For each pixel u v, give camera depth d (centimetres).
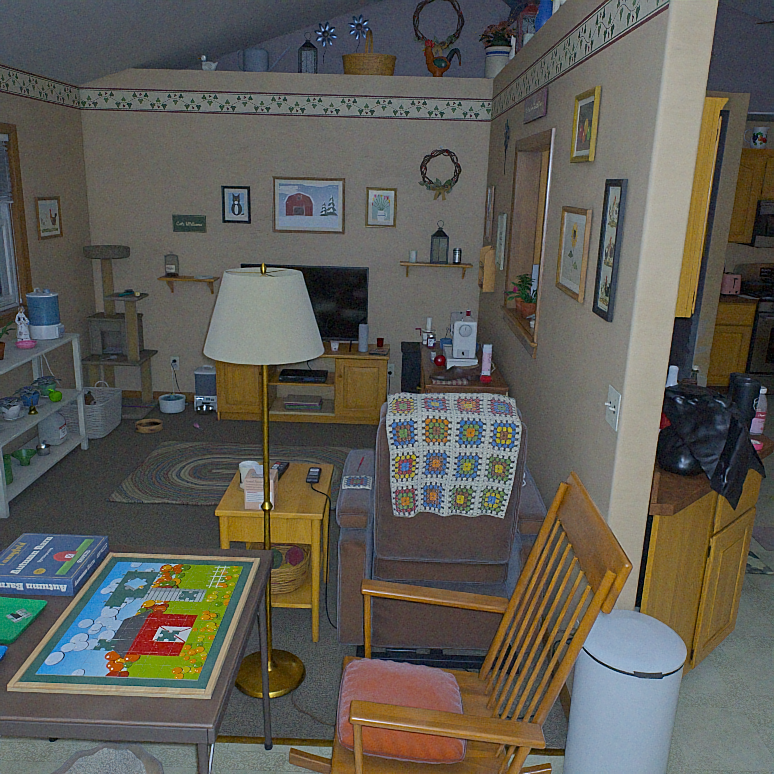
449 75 598.0
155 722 154.2
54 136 512.0
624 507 221.7
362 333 566.8
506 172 458.8
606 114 239.7
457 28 584.4
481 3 583.2
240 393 560.3
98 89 548.1
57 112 515.3
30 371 489.3
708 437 240.2
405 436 244.6
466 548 267.0
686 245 265.0
